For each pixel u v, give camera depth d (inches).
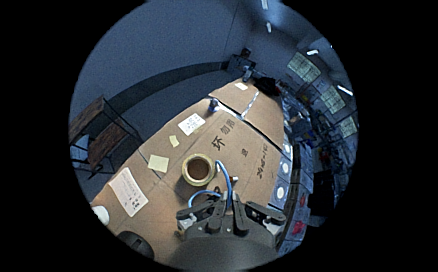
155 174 7.95
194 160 10.19
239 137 13.78
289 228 6.61
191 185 8.39
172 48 47.74
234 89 22.59
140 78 45.10
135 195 5.57
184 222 1.99
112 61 18.73
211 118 14.63
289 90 126.11
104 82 21.51
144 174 7.46
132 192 5.60
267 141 14.82
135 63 33.44
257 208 2.51
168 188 7.53
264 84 27.13
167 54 49.07
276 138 15.70
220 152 11.59
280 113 22.86
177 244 3.54
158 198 6.49
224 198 4.01
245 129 15.06
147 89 57.58
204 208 3.00
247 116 16.96
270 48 103.91
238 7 36.75
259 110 19.60
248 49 129.54
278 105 26.09
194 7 23.59
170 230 4.55
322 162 73.60
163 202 6.41
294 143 74.36
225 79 114.09
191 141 11.53
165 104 62.14
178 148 10.54
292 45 70.33
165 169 8.42
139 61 34.92
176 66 66.66
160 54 44.26
